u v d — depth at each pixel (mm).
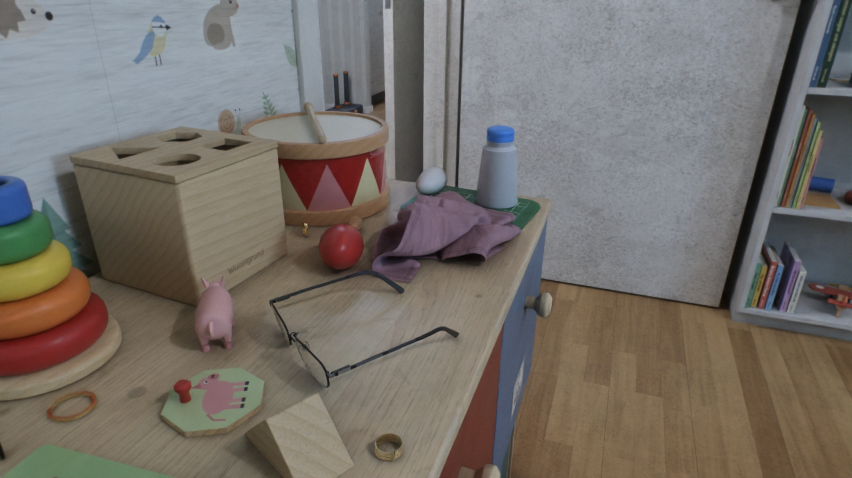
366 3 4193
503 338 607
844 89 1423
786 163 1538
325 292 586
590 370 1542
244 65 826
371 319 541
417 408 429
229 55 792
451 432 408
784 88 1600
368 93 4456
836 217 1544
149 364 473
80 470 358
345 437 401
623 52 1626
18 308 422
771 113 1698
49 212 573
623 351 1624
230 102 809
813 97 1674
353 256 610
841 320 1668
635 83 1648
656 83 1630
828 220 1794
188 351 490
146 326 524
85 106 593
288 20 913
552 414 1383
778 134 1587
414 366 476
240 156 565
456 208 713
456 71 1859
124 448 388
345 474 371
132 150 578
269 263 639
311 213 734
